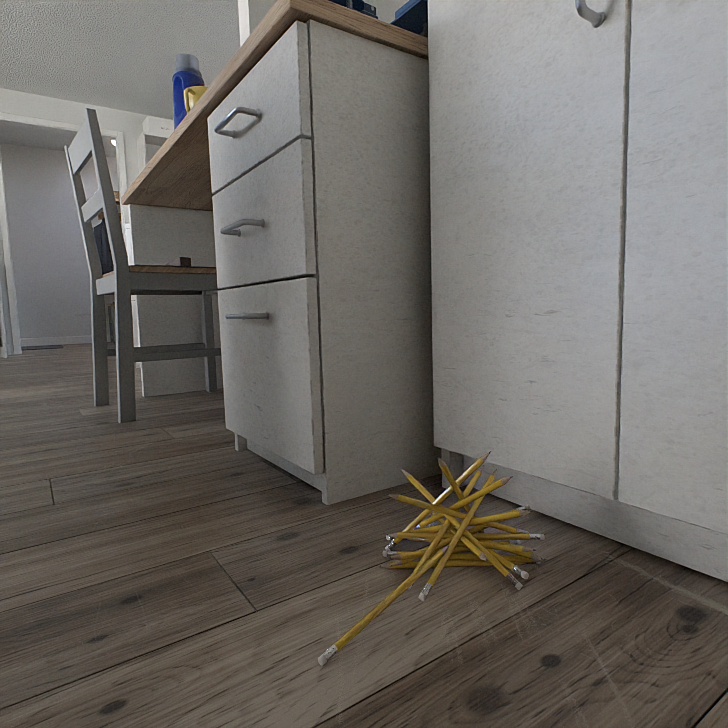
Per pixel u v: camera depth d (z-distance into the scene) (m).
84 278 6.073
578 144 0.569
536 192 0.619
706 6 0.456
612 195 0.542
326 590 0.539
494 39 0.652
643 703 0.375
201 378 1.992
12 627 0.489
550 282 0.614
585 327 0.580
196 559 0.615
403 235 0.819
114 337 6.014
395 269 0.815
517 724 0.359
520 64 0.623
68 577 0.581
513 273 0.658
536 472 0.655
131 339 1.426
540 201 0.616
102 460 1.055
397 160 0.801
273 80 0.760
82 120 4.586
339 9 0.712
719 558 0.530
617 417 0.560
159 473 0.957
